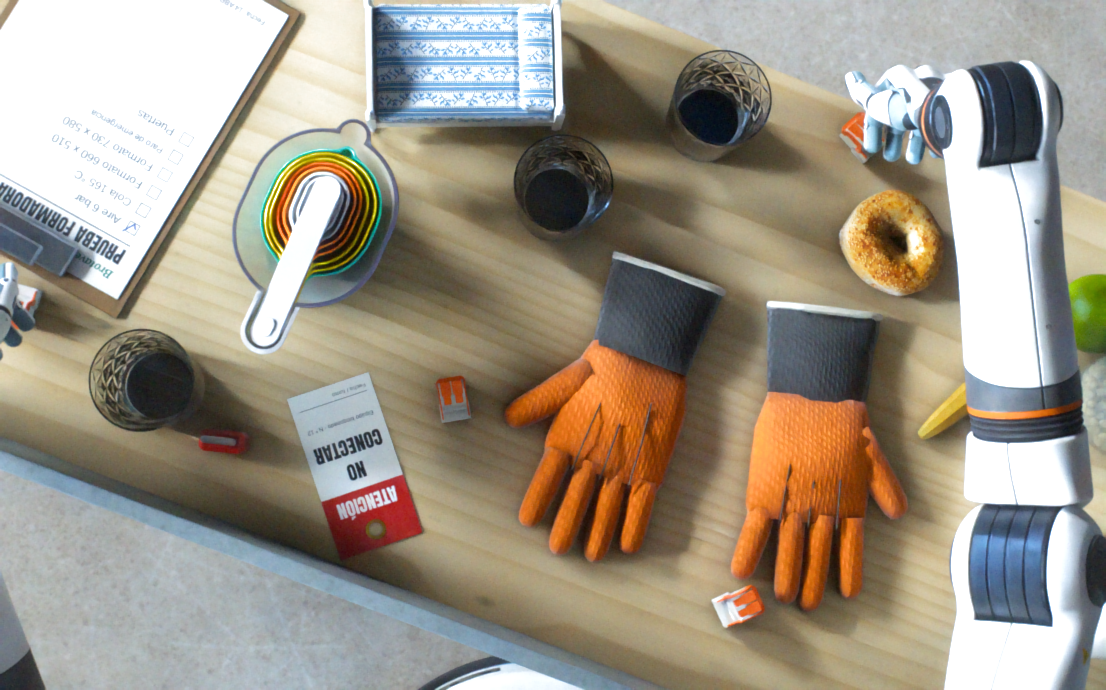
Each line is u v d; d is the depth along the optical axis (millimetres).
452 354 1340
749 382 1361
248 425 1319
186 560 2141
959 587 1021
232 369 1322
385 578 1318
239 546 1192
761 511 1330
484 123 1326
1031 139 978
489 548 1328
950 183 1007
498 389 1341
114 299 1316
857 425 1337
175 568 2139
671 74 1380
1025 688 961
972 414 1026
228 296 1328
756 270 1371
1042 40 2321
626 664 1329
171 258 1327
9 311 1160
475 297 1346
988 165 998
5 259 1314
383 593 1203
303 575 1194
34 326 1311
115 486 1241
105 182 1323
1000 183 987
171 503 1281
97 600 2126
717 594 1341
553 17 1326
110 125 1328
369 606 1197
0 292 1170
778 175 1380
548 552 1332
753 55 2279
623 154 1370
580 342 1351
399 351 1336
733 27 2281
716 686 1334
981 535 1011
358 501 1320
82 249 1317
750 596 1314
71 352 1312
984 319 1000
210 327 1324
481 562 1326
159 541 2141
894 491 1341
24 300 1295
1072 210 1401
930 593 1358
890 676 1348
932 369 1376
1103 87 2323
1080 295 1330
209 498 1311
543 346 1348
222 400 1319
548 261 1355
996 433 1011
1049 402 993
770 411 1337
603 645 1329
